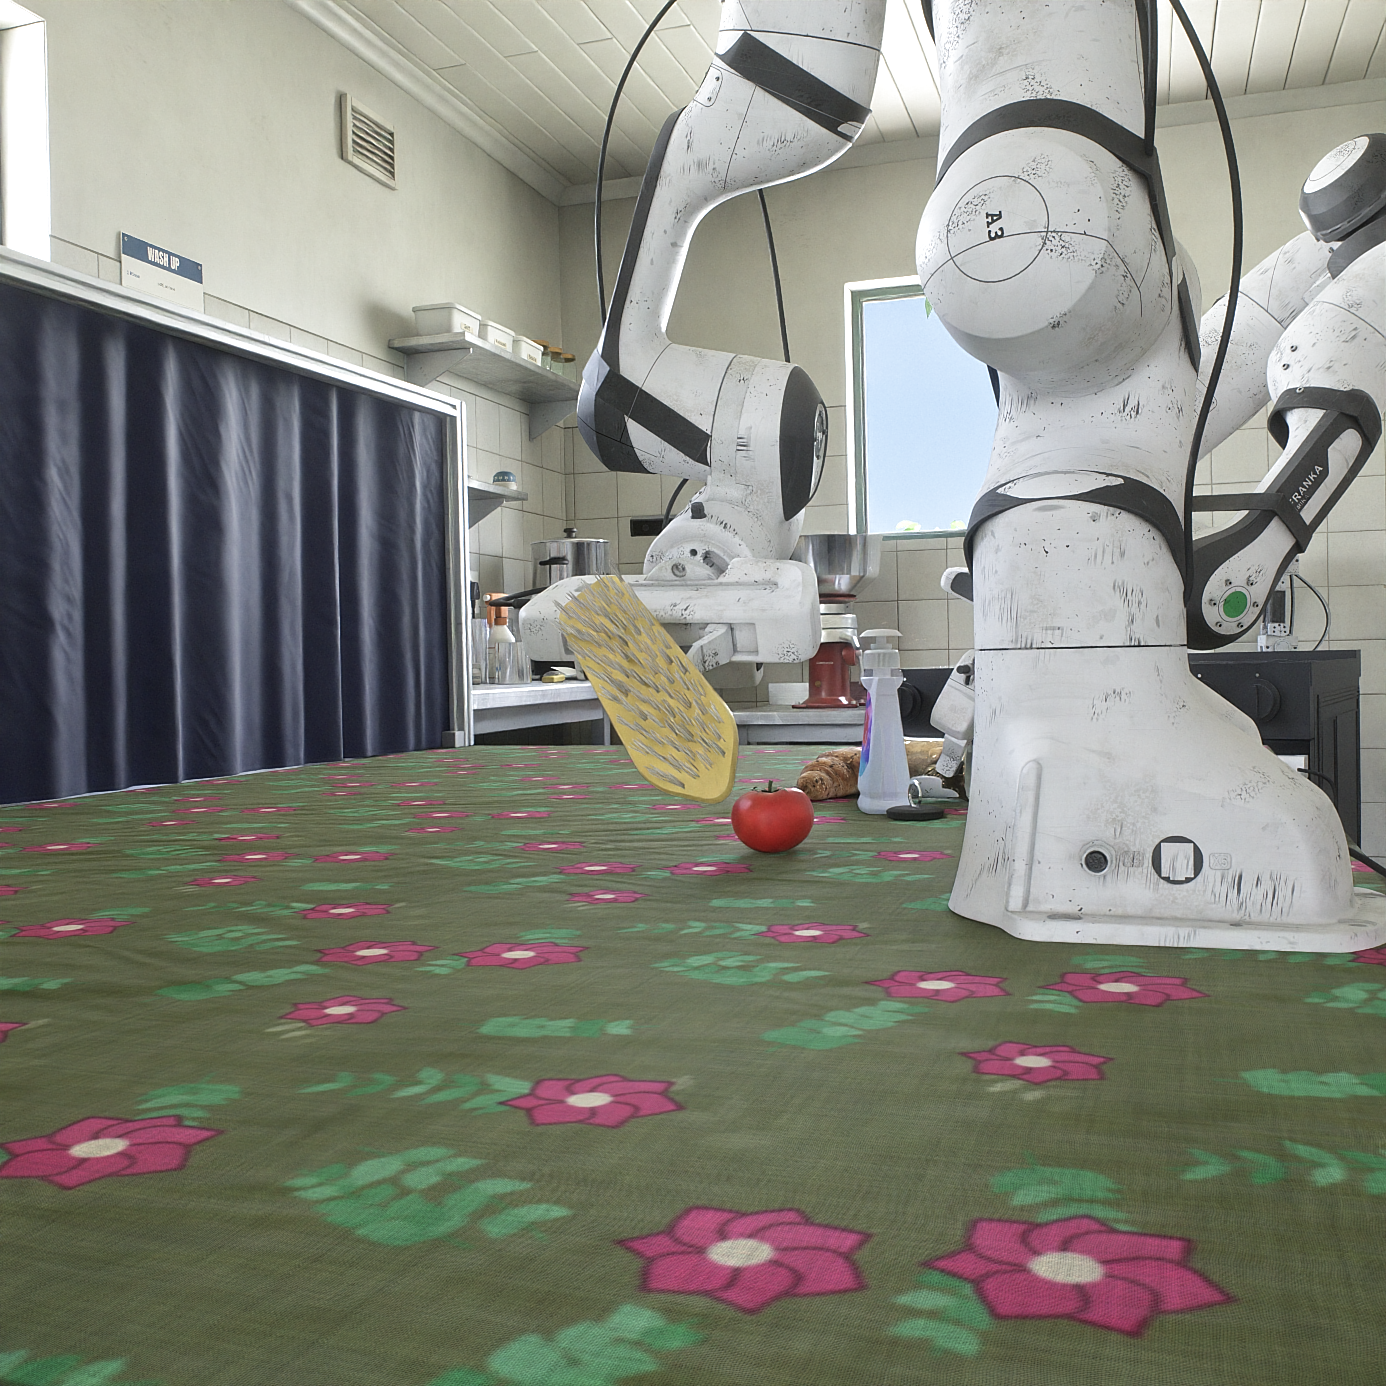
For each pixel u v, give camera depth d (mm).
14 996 596
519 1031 524
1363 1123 400
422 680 2302
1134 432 729
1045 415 758
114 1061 494
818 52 883
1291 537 1159
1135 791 671
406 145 3618
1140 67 695
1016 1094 436
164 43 2712
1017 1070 461
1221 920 656
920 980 592
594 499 4552
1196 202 3950
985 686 730
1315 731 2197
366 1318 295
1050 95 668
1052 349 661
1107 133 656
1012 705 711
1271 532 1150
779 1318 291
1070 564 691
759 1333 285
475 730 2678
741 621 872
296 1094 452
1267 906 651
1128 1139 393
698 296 4425
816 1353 276
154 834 1180
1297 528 1153
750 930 709
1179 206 3965
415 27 3343
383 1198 362
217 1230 343
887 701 1216
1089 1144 390
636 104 3848
